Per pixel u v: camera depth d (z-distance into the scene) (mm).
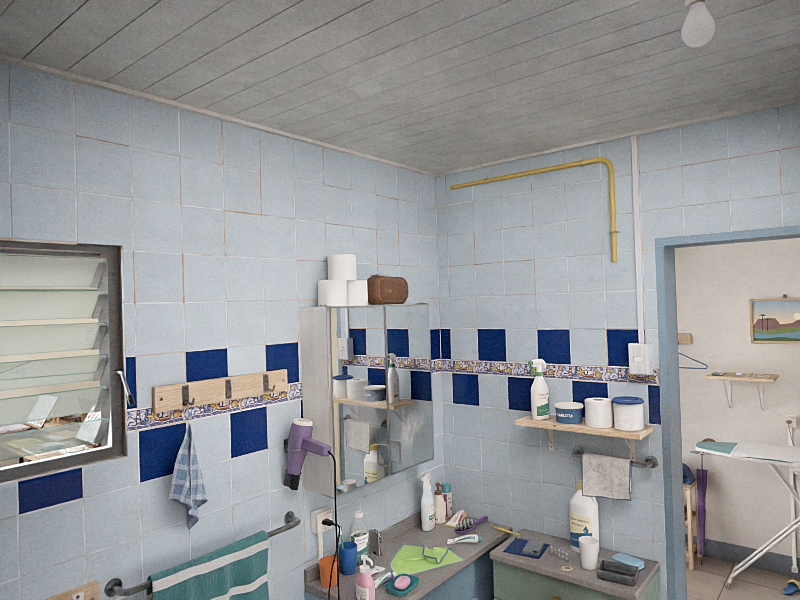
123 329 1588
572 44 1411
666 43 1418
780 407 3672
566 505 2376
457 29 1316
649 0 1211
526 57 1479
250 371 1914
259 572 1817
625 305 2214
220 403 1820
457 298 2717
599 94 1760
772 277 3694
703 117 2010
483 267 2624
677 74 1619
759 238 1956
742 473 3813
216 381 1789
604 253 2264
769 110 1901
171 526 1678
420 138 2170
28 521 1390
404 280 2419
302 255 2110
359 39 1350
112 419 1584
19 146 1402
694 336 3995
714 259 3910
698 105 1889
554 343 2404
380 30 1309
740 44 1435
